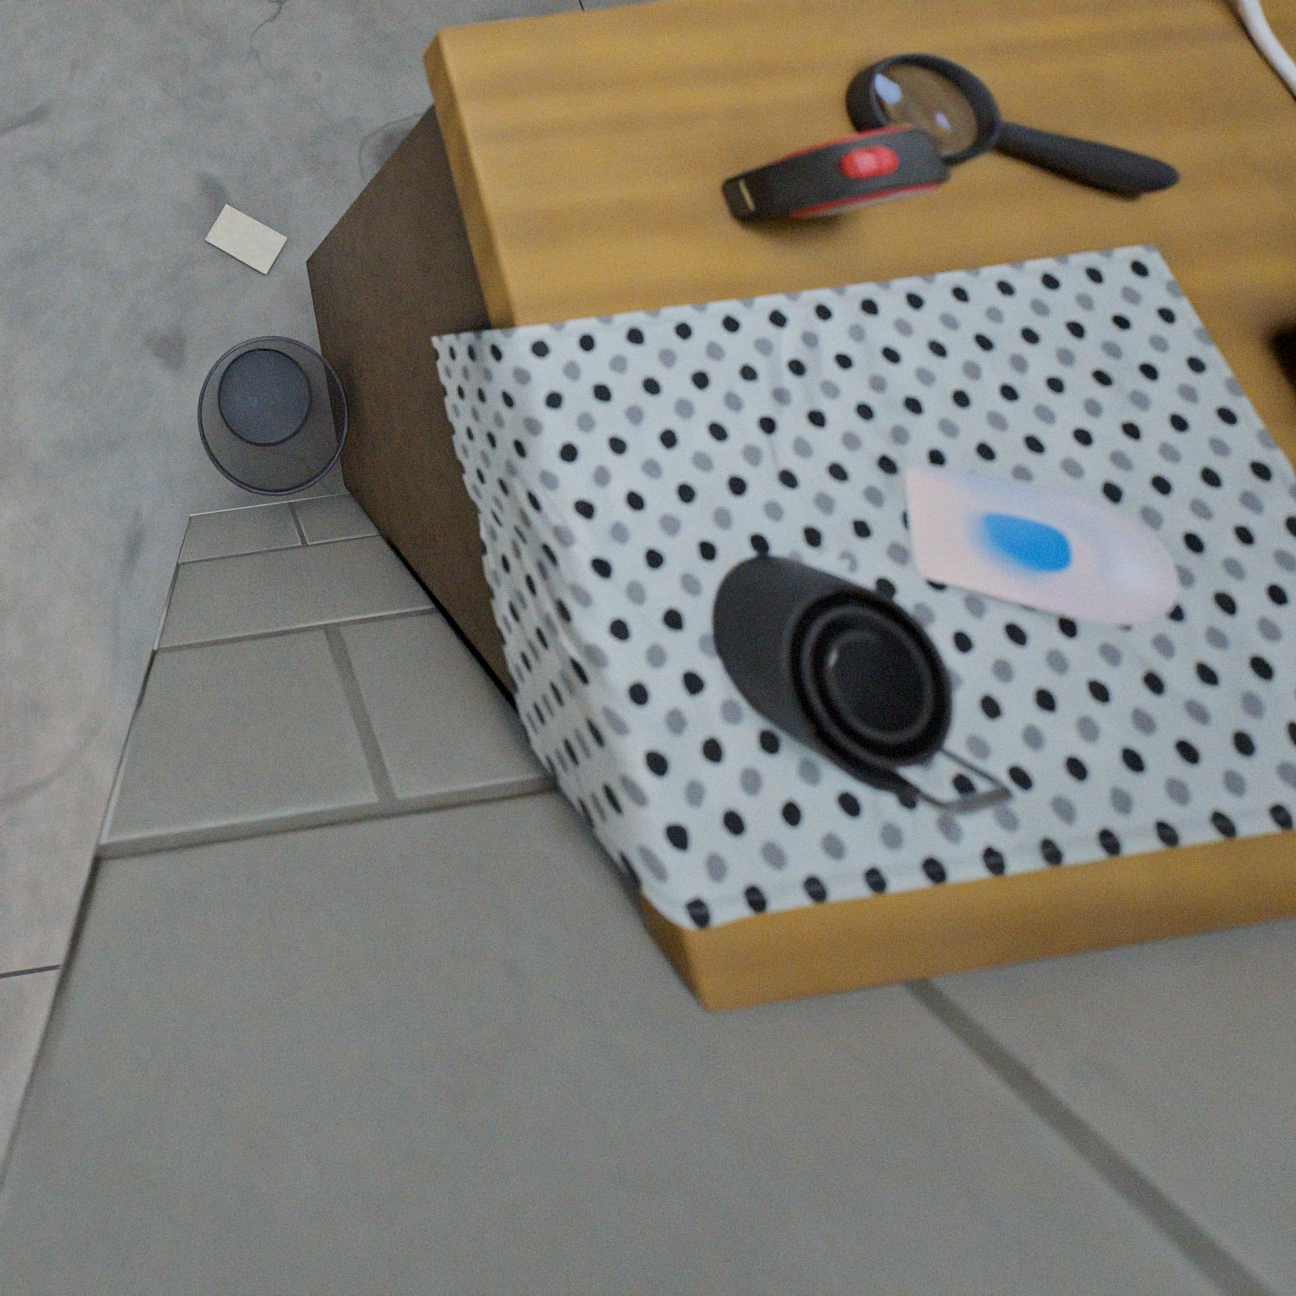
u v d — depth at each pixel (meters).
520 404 0.290
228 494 0.998
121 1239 0.184
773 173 0.281
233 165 1.174
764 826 0.232
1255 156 0.310
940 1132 0.183
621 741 0.244
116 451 1.021
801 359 0.283
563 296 0.295
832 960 0.221
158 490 1.002
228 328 1.080
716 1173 0.181
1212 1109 0.181
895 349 0.284
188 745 0.410
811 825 0.232
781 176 0.277
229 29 1.266
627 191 0.311
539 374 0.283
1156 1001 0.207
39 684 0.923
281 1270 0.173
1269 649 0.246
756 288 0.295
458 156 0.337
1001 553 0.252
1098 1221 0.163
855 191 0.251
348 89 1.219
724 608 0.248
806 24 0.338
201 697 0.465
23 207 1.155
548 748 0.306
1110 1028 0.202
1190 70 0.326
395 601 0.582
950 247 0.299
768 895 0.226
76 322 1.088
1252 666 0.245
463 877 0.287
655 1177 0.182
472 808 0.326
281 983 0.251
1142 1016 0.204
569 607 0.268
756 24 0.339
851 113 0.319
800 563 0.248
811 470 0.269
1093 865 0.227
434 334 0.441
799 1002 0.220
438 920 0.268
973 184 0.309
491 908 0.270
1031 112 0.320
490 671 0.416
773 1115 0.192
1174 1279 0.152
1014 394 0.277
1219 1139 0.175
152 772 0.389
